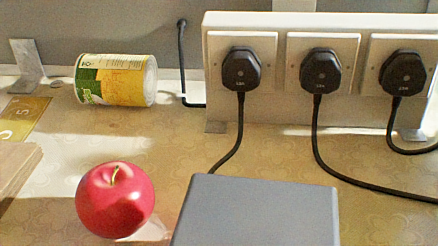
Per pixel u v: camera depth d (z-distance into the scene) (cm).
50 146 57.9
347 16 52.1
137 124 61.2
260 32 51.2
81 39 67.5
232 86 52.8
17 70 72.4
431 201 47.5
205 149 56.4
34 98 67.0
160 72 69.6
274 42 51.3
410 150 53.9
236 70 51.4
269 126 59.8
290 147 56.2
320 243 32.1
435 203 47.4
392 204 47.9
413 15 51.8
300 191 36.4
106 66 60.3
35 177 53.2
